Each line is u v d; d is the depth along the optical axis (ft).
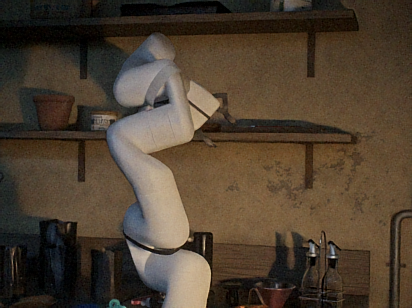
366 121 8.042
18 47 9.102
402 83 7.950
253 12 7.551
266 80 8.322
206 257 7.599
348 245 8.080
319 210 8.162
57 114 8.349
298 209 8.221
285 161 8.261
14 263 7.347
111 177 8.782
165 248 5.284
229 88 8.429
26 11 9.079
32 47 9.055
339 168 8.111
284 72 8.272
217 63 8.466
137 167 4.864
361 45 8.062
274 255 8.185
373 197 8.017
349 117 8.088
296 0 7.622
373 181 8.018
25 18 9.081
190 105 6.319
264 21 7.606
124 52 8.752
